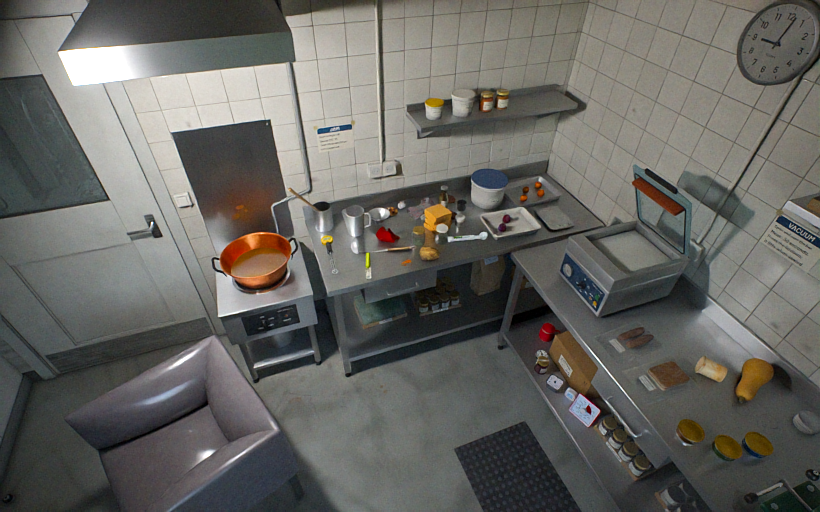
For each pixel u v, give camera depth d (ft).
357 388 9.238
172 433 6.803
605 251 7.097
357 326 9.636
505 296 10.338
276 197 8.444
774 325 6.185
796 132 5.409
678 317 7.066
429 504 7.578
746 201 6.168
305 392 9.159
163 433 6.825
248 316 7.864
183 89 6.714
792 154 5.503
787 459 5.386
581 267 7.068
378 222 8.776
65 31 5.803
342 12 6.778
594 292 6.897
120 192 7.390
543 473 7.961
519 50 8.203
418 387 9.266
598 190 8.922
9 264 7.535
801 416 5.674
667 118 7.056
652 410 5.857
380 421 8.696
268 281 7.897
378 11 6.943
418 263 7.972
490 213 8.906
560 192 9.496
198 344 7.147
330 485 7.797
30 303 8.131
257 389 9.203
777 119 5.574
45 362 9.090
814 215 4.606
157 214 7.860
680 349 6.599
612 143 8.278
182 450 6.586
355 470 7.992
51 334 8.712
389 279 7.743
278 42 4.913
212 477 5.606
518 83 8.652
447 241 8.442
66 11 5.641
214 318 9.826
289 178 8.287
